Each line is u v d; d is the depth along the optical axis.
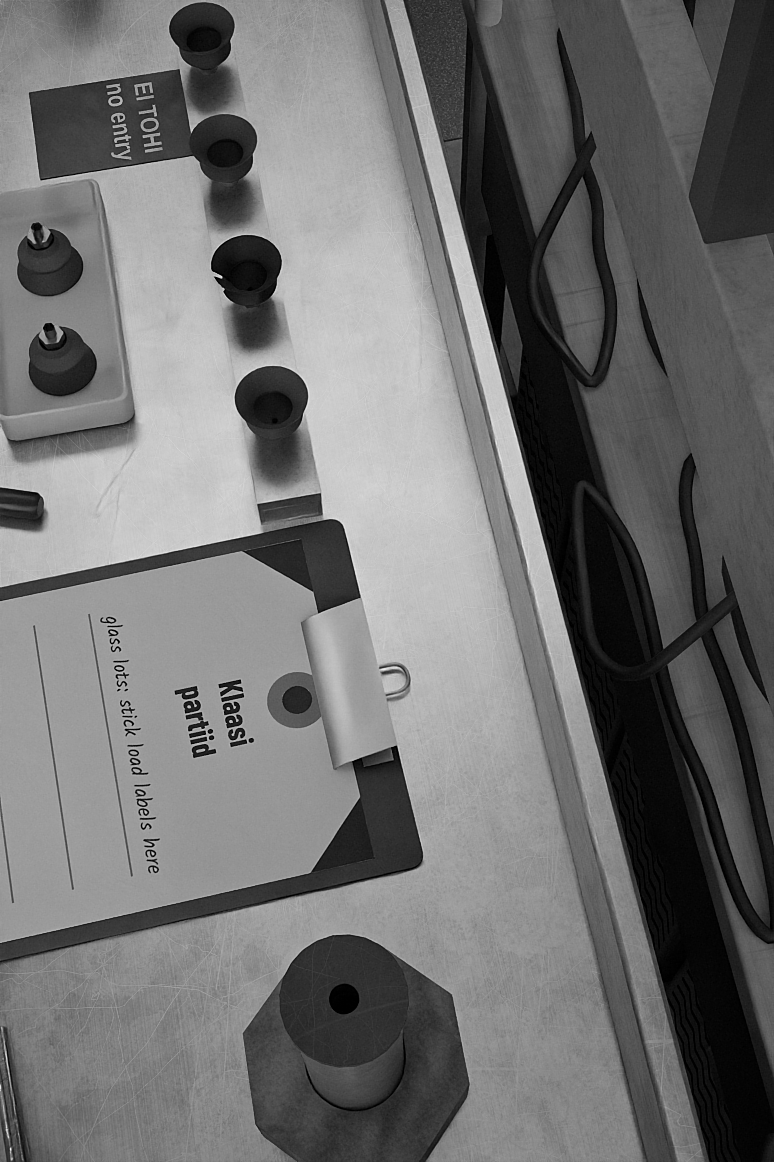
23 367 1.085
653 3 0.846
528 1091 0.887
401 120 1.118
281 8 1.219
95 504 1.044
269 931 0.926
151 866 0.939
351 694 0.969
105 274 1.115
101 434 1.065
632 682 1.121
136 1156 0.875
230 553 1.024
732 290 0.770
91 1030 0.904
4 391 1.073
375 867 0.938
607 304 1.094
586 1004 0.906
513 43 1.202
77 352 1.061
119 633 1.002
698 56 0.831
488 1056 0.895
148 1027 0.904
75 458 1.058
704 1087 1.460
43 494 1.047
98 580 1.017
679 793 1.038
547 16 1.212
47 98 1.184
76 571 1.020
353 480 1.048
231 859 0.940
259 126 1.172
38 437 1.065
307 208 1.141
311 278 1.115
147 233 1.133
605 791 0.875
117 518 1.039
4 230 1.132
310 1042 0.699
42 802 0.956
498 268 1.544
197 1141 0.878
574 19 0.953
